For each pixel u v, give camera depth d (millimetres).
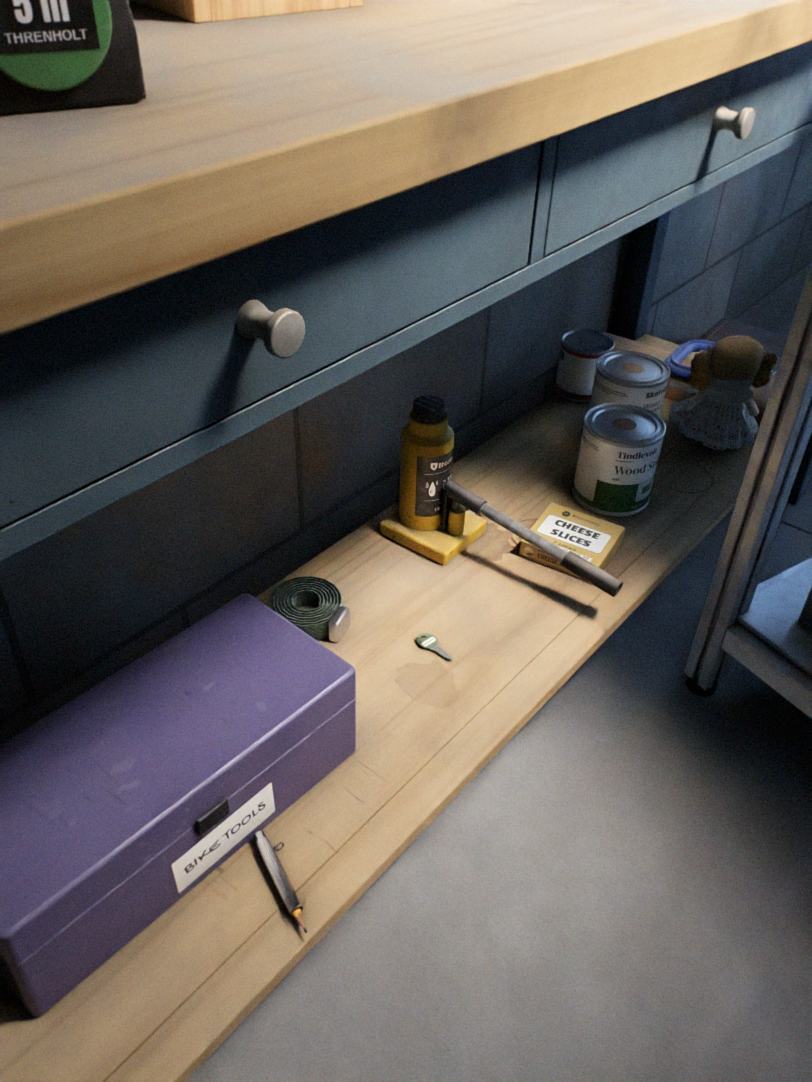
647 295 1667
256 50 494
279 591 1100
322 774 908
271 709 829
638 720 1251
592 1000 956
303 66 469
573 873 1068
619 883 1060
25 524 378
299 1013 937
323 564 1176
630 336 1707
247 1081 887
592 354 1464
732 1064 913
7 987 751
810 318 955
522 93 470
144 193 324
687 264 1886
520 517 1267
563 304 1541
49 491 379
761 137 816
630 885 1058
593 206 634
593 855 1087
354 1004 945
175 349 400
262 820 858
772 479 1054
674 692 1293
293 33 533
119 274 329
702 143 727
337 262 457
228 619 918
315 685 853
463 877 1059
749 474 1080
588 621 1108
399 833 871
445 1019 936
